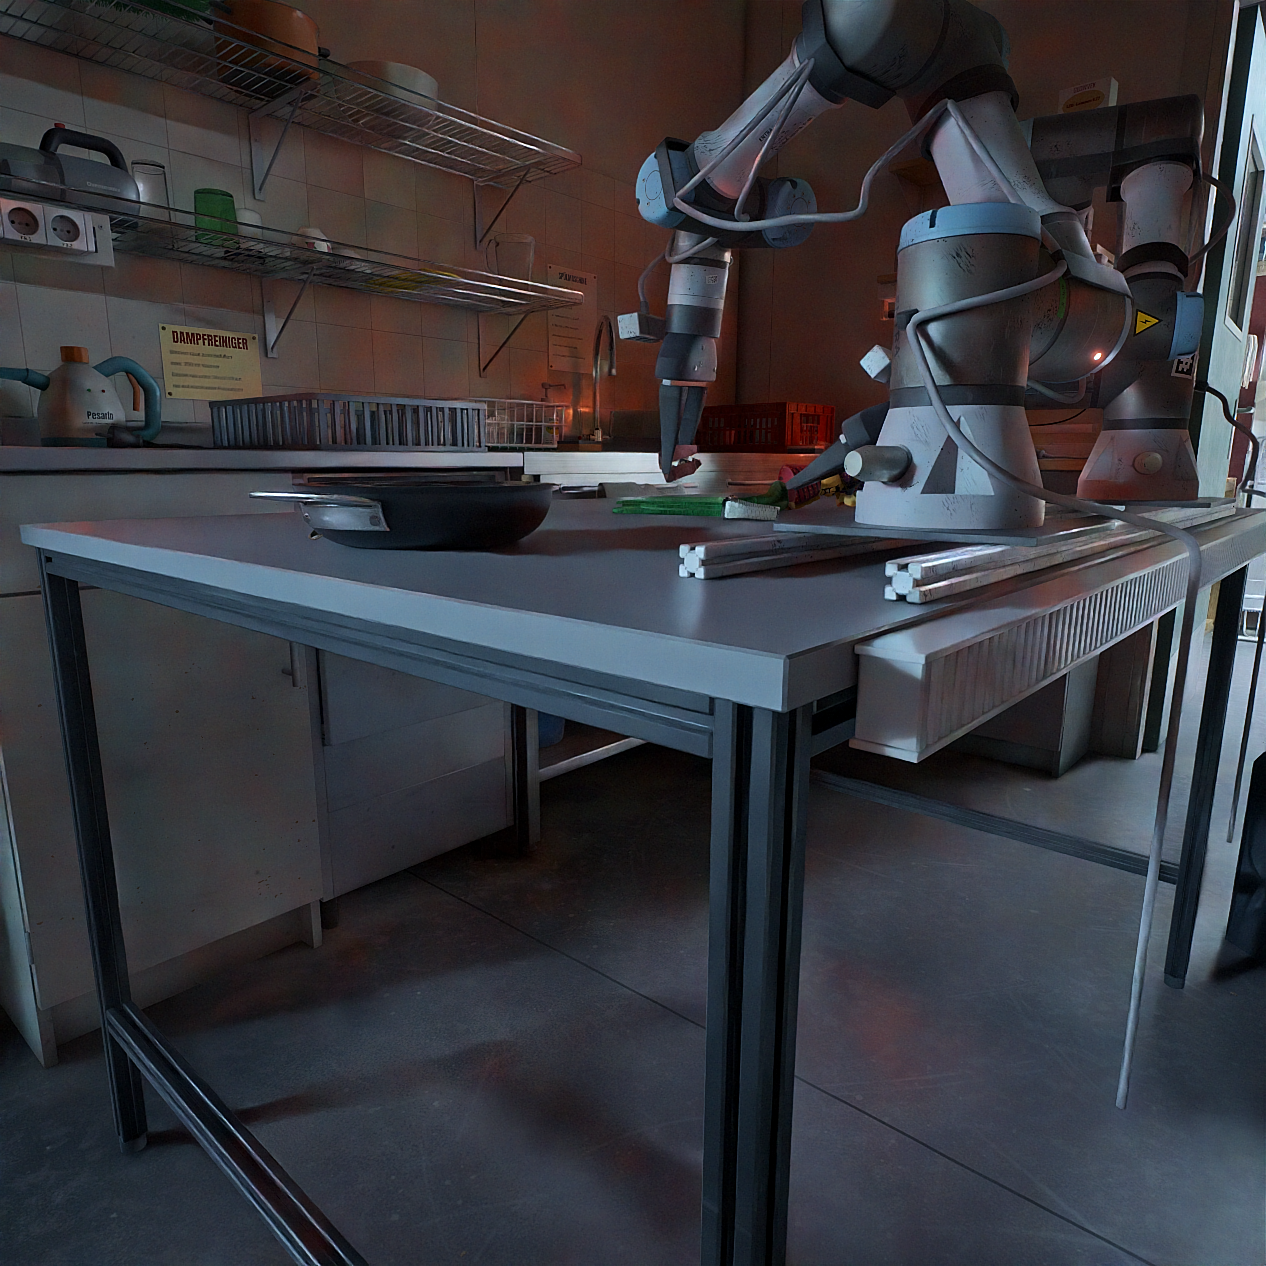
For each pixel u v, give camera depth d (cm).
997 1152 112.5
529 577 52.8
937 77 67.6
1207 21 222.9
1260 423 470.5
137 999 140.8
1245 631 457.6
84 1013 135.0
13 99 154.6
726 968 37.2
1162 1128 116.5
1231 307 291.5
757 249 318.8
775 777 34.1
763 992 36.0
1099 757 262.6
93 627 122.6
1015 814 220.1
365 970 152.5
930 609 41.5
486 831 188.2
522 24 236.5
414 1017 139.6
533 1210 103.7
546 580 51.5
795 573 54.8
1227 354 270.8
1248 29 226.6
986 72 66.5
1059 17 244.9
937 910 173.0
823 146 296.2
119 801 128.4
